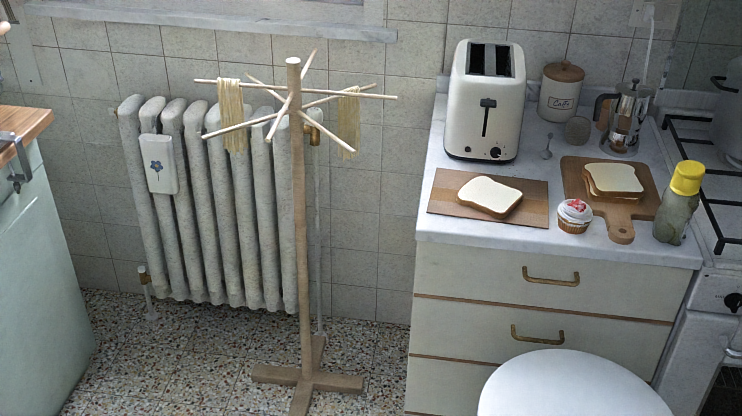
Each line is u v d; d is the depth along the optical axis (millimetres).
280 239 1980
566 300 1388
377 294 2254
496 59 1596
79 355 1987
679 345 1391
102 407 2007
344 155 1718
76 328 1947
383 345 2237
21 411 1719
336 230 2124
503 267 1361
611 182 1391
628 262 1294
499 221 1336
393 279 2208
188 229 2002
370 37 1715
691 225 1371
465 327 1467
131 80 1915
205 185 1907
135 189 1941
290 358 2181
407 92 1826
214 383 2091
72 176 2139
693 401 1476
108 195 2163
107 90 1944
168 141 1792
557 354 1301
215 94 1906
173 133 1817
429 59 1765
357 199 2046
